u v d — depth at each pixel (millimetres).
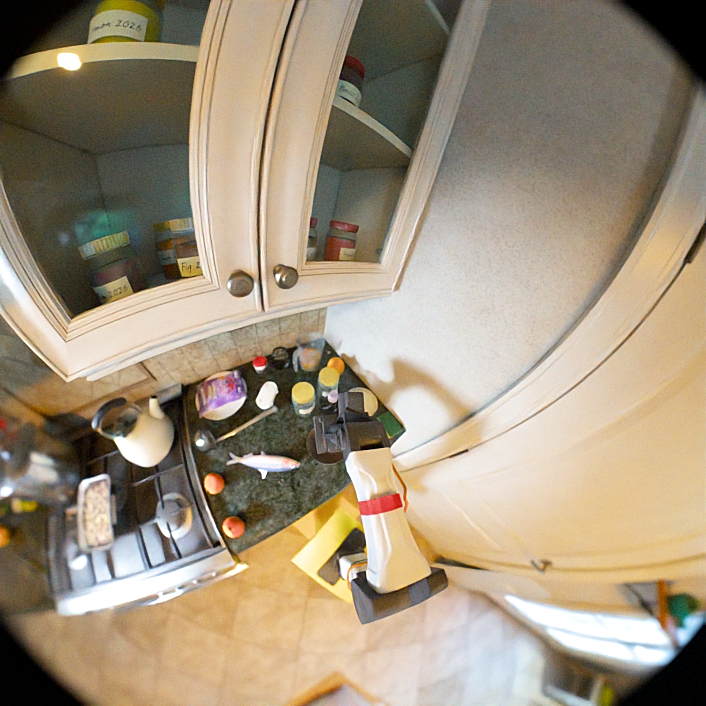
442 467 510
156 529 144
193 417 427
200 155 59
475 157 160
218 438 414
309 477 419
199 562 139
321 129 96
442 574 73
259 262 185
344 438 238
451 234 284
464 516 462
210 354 510
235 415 492
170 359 396
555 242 136
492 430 323
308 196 155
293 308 298
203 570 128
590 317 115
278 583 434
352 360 765
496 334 286
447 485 507
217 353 532
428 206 291
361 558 195
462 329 348
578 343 142
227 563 168
